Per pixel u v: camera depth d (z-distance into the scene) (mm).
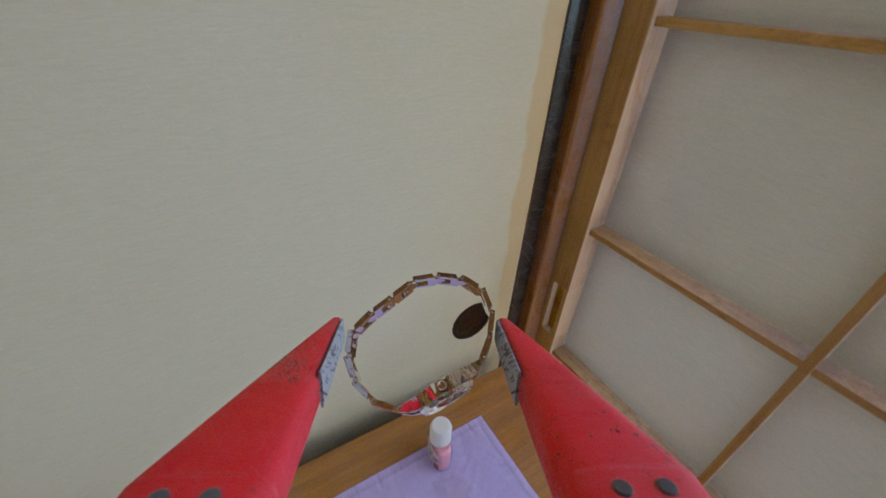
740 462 392
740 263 342
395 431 478
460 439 472
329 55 260
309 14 242
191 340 320
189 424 365
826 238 287
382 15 264
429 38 289
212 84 236
